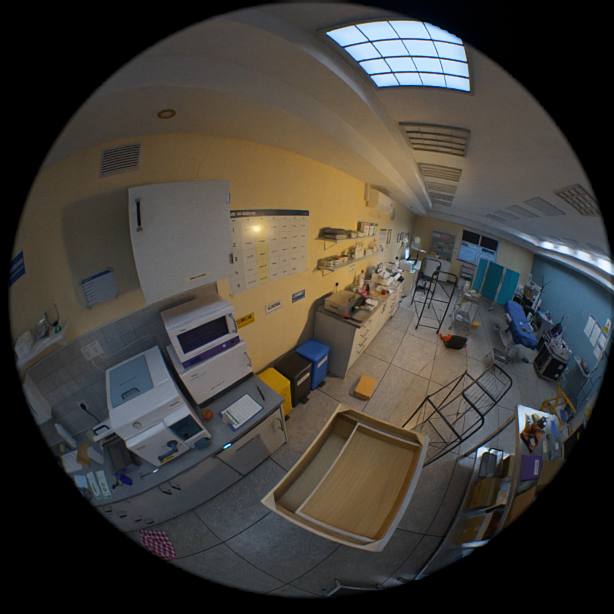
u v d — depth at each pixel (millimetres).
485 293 4225
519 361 2006
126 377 540
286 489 722
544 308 2435
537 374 1508
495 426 1133
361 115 736
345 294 2187
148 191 408
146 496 259
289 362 1757
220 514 613
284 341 1897
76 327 384
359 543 249
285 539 497
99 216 394
